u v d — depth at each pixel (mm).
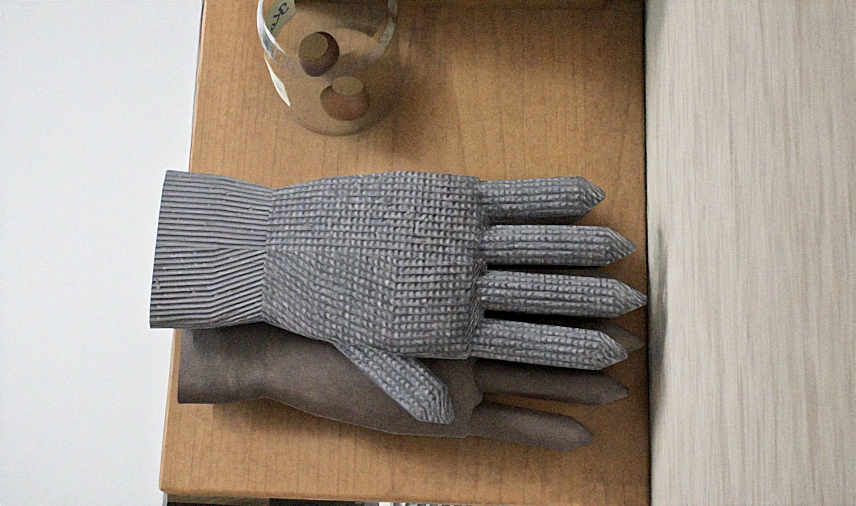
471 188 576
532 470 600
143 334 1535
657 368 593
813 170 351
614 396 577
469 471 600
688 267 526
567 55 661
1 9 1663
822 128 344
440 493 597
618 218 635
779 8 394
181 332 621
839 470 320
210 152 648
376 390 576
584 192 572
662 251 590
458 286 562
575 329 563
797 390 360
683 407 527
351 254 565
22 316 1544
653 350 606
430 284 561
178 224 579
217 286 572
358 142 648
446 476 599
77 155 1603
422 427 577
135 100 1623
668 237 576
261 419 608
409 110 653
